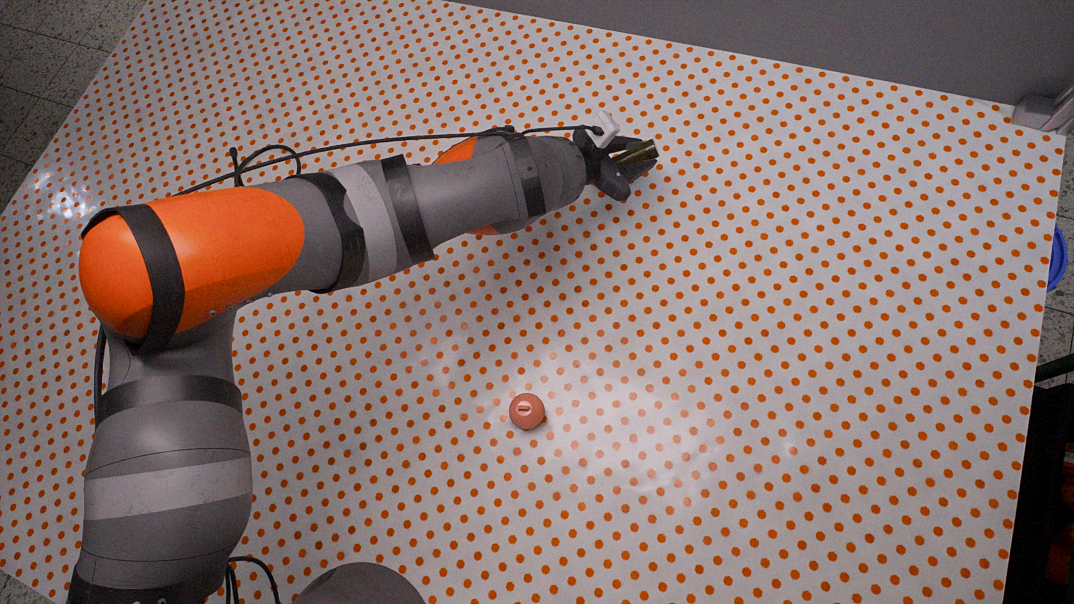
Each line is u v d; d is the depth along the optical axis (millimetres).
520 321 980
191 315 528
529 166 688
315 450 960
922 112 994
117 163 1240
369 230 628
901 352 871
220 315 557
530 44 1174
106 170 1238
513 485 893
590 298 975
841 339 890
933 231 924
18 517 1002
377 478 929
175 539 492
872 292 907
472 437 928
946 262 904
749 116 1043
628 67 1118
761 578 801
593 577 834
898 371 863
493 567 859
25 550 979
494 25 1205
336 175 637
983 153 954
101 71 1344
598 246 1004
